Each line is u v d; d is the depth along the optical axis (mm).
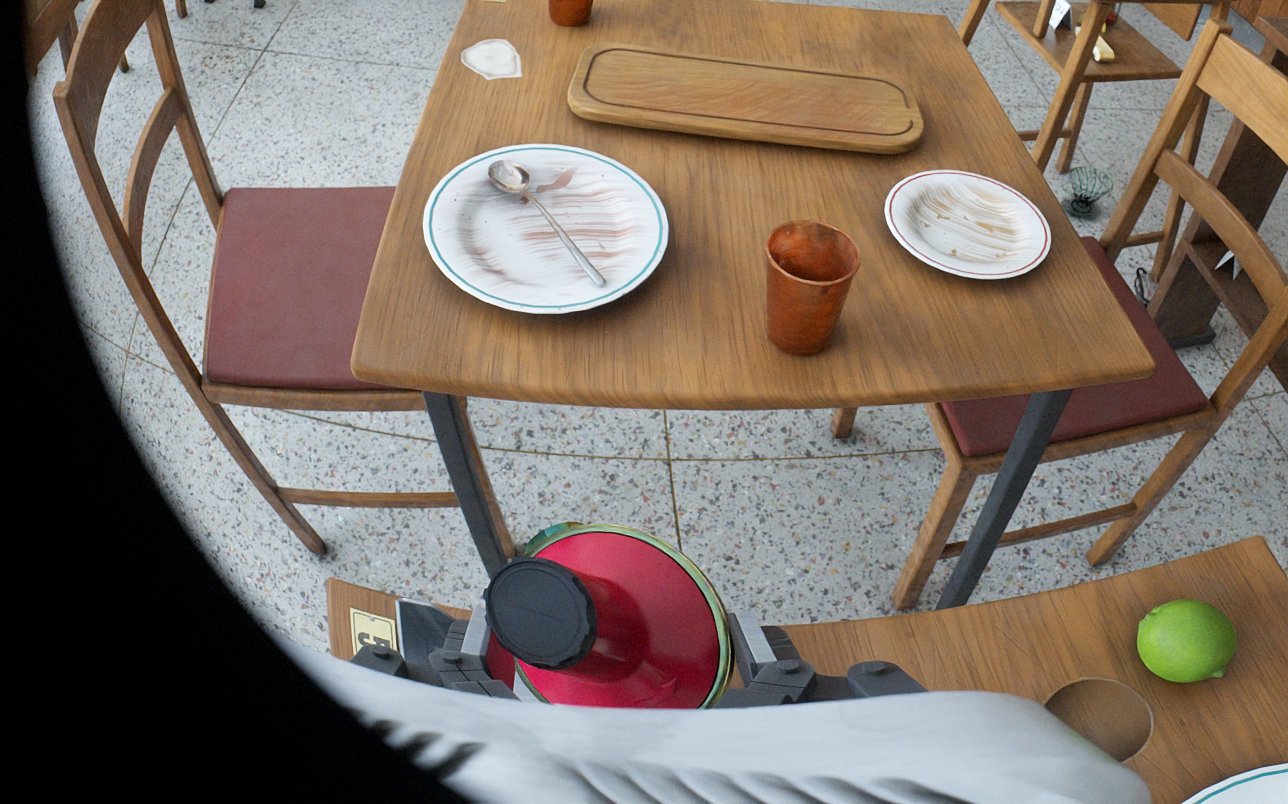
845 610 1102
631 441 1293
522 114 856
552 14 1032
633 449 1279
